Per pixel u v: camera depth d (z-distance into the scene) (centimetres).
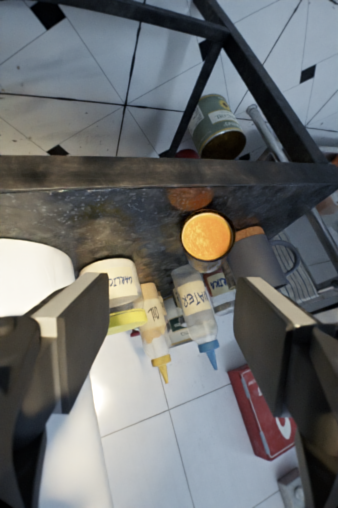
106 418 72.9
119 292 36.5
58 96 75.1
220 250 32.4
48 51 63.7
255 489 76.8
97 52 67.4
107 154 102.0
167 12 46.3
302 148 40.6
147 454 72.2
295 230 138.3
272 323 5.6
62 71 69.1
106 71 72.6
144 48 69.9
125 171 25.2
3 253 25.3
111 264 38.2
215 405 84.4
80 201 24.4
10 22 55.5
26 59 63.8
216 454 77.9
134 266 41.8
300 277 77.5
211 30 50.6
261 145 125.2
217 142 102.9
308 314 6.4
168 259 47.7
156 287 65.0
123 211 28.3
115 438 71.4
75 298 5.8
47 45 62.4
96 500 22.3
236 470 77.6
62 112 80.1
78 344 5.6
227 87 89.3
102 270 37.3
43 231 27.2
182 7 63.3
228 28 52.5
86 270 38.2
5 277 24.5
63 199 23.4
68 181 22.5
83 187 22.8
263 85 46.0
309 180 35.8
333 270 134.3
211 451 77.8
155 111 90.0
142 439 73.4
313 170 37.4
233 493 74.5
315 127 124.1
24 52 62.2
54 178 22.2
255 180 31.5
